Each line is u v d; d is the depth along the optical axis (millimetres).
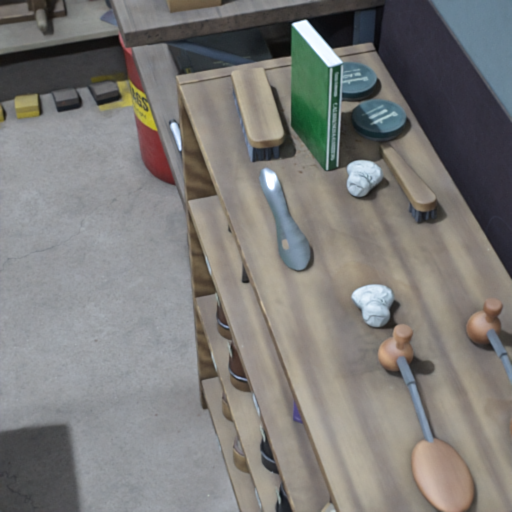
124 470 2276
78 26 2966
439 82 1681
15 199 2834
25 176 2893
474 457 1305
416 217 1565
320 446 1319
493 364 1399
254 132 1647
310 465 1588
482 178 1595
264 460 1861
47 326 2543
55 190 2855
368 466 1299
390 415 1348
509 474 1289
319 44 1559
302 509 1539
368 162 1611
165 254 2694
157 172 2855
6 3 3009
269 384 1687
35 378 2441
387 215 1585
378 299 1439
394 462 1302
